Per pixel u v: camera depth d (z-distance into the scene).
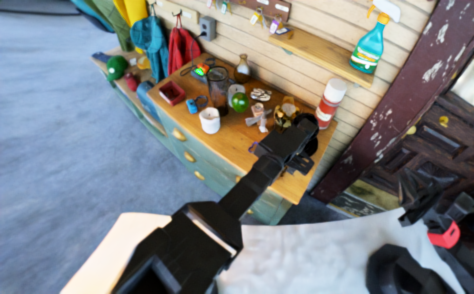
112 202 1.014
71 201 0.995
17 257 0.878
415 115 0.665
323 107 0.755
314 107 0.925
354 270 0.465
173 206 1.118
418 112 0.653
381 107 0.717
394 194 1.262
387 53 0.627
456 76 0.663
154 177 1.215
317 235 0.541
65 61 1.748
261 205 0.868
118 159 1.203
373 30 0.526
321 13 0.658
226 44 0.948
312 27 0.705
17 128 1.239
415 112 0.659
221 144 0.694
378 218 0.608
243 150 0.699
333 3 0.616
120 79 1.224
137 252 0.154
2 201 0.993
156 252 0.158
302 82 0.866
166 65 1.249
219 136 0.715
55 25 2.150
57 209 0.971
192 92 0.830
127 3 0.998
